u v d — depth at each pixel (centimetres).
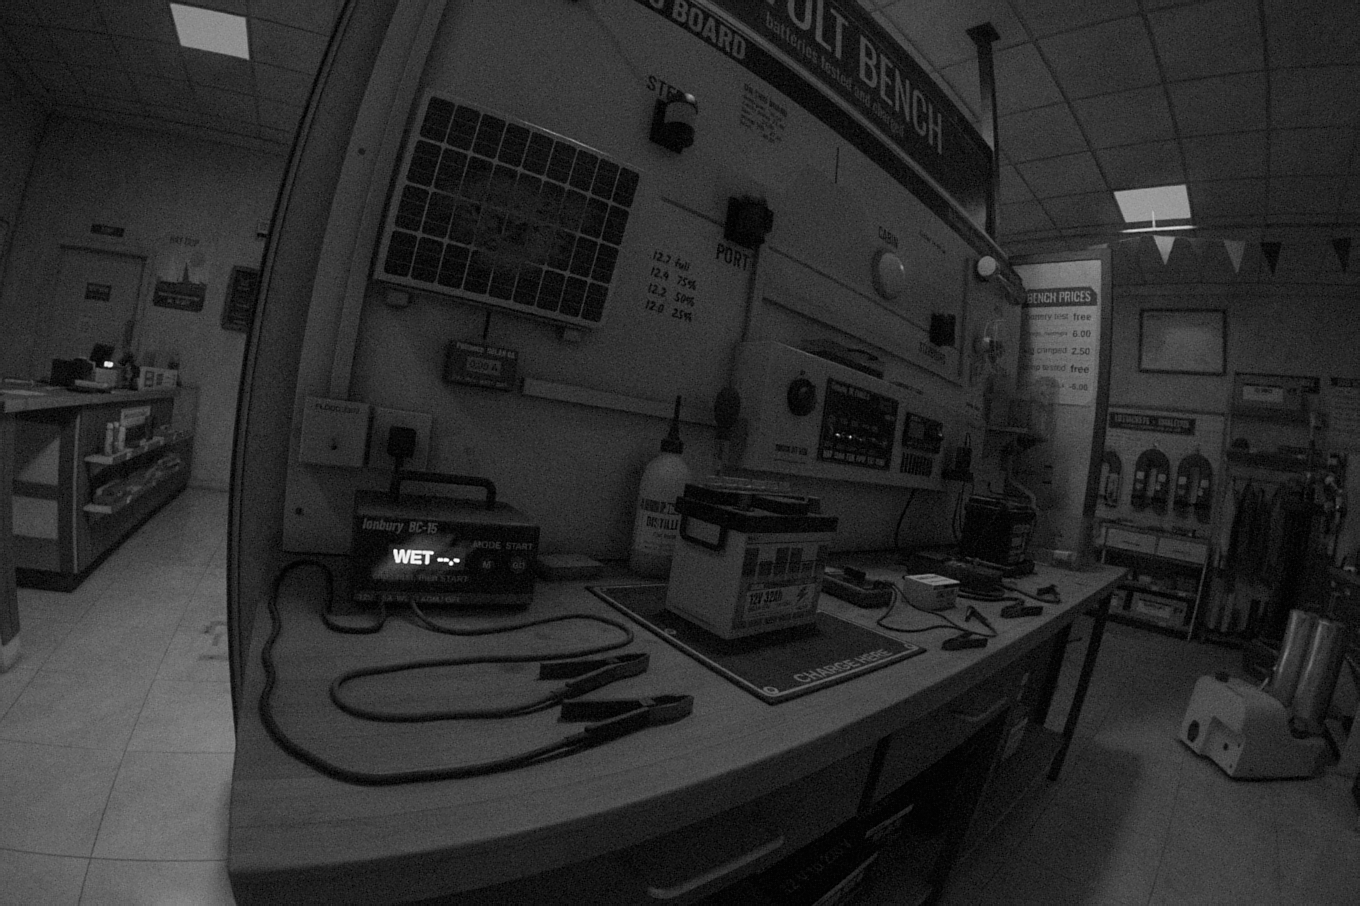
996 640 70.1
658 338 95.1
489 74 71.9
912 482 132.6
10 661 103.7
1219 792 129.6
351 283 64.2
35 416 151.8
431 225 65.0
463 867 23.8
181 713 126.2
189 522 312.0
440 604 57.0
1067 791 150.0
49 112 269.8
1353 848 68.7
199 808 93.8
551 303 77.5
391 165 64.8
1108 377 173.5
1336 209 187.1
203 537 290.9
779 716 44.1
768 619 65.3
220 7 215.8
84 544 174.2
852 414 113.2
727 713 43.9
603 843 29.1
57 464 160.1
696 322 99.6
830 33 135.1
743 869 44.1
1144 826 121.4
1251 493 301.6
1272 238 256.4
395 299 67.4
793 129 110.3
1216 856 96.3
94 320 344.0
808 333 118.0
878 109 150.6
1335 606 177.8
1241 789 127.2
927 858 101.4
